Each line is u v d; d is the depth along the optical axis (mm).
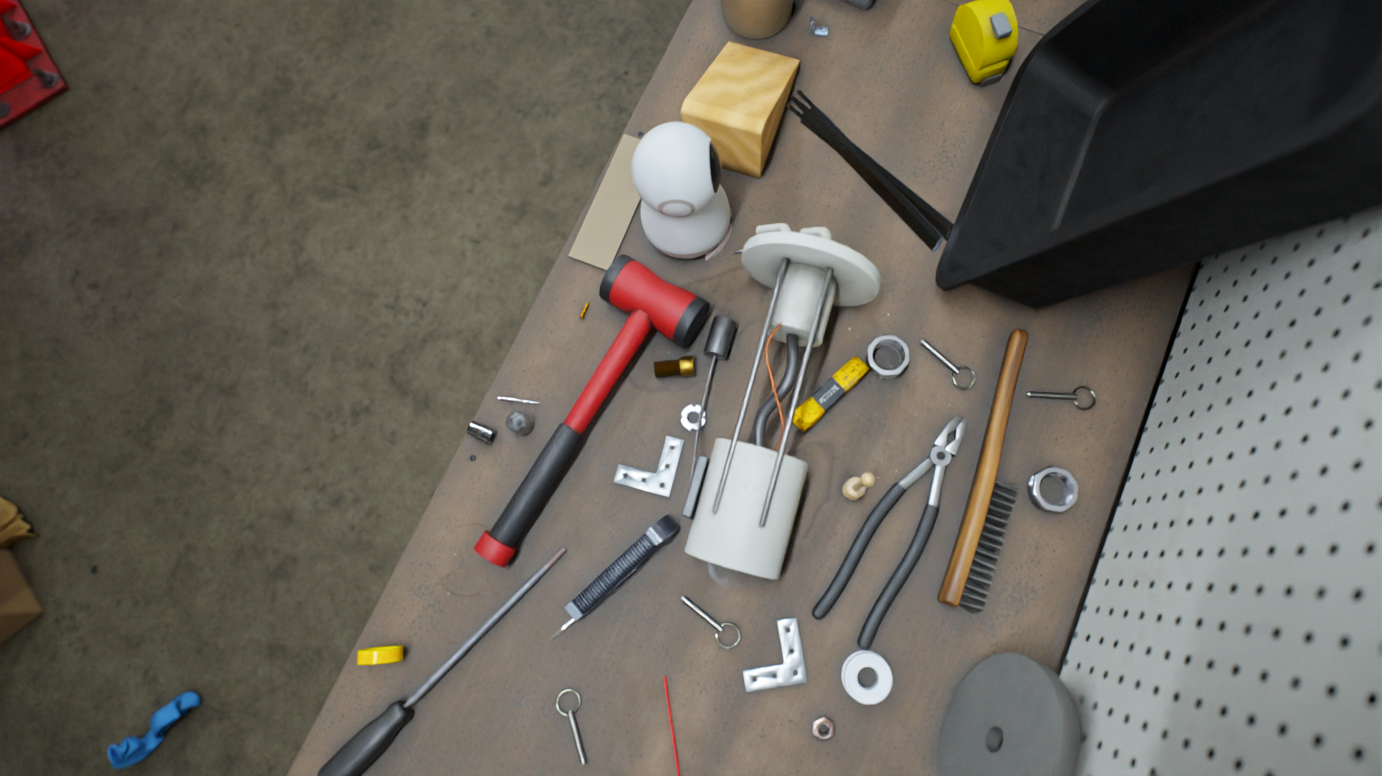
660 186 696
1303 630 410
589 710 732
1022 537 749
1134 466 700
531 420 790
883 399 786
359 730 737
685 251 800
